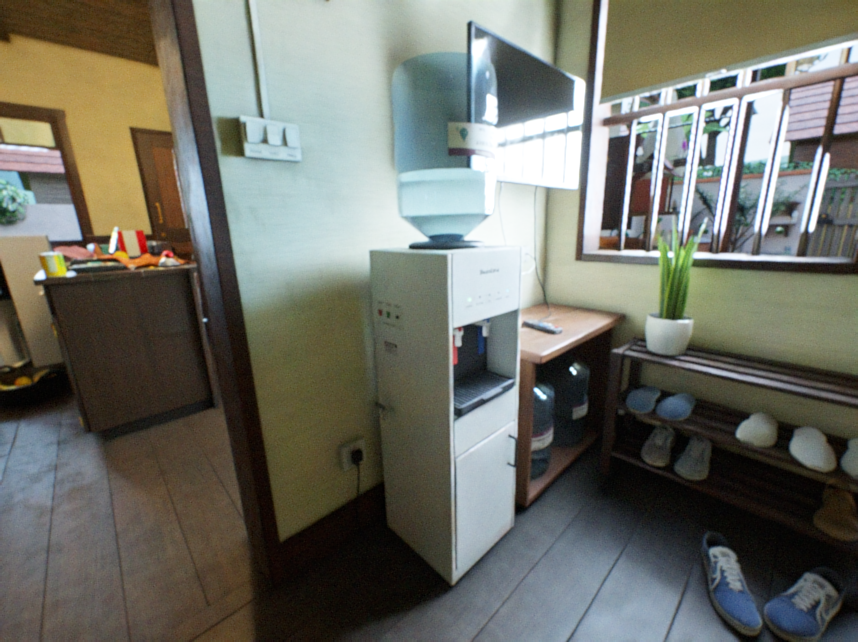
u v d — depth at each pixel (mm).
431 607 1021
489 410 1039
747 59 1194
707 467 1335
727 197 1383
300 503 1106
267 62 852
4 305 2871
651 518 1305
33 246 2819
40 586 1112
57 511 1412
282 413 1019
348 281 1096
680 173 3754
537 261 1821
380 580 1103
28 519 1376
